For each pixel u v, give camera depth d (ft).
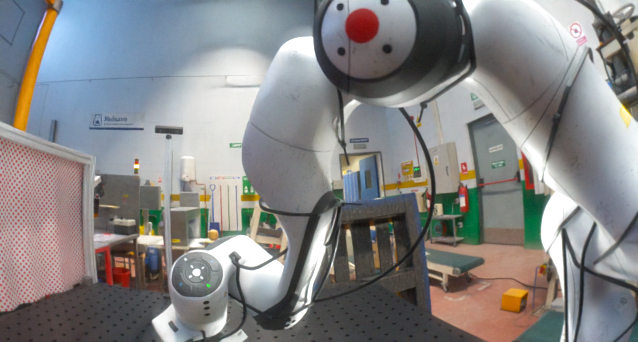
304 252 0.928
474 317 4.368
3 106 16.458
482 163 11.568
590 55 0.391
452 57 0.514
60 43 20.741
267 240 8.875
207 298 0.897
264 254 1.256
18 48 18.235
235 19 23.425
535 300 3.604
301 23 24.070
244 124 20.457
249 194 18.560
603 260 0.261
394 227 5.499
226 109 20.669
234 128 20.268
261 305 1.016
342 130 0.917
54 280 2.082
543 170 0.483
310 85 0.856
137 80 20.549
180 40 22.152
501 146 10.293
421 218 16.103
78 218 3.006
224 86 21.252
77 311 1.787
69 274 2.429
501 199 9.894
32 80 3.128
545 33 0.418
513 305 3.769
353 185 25.434
